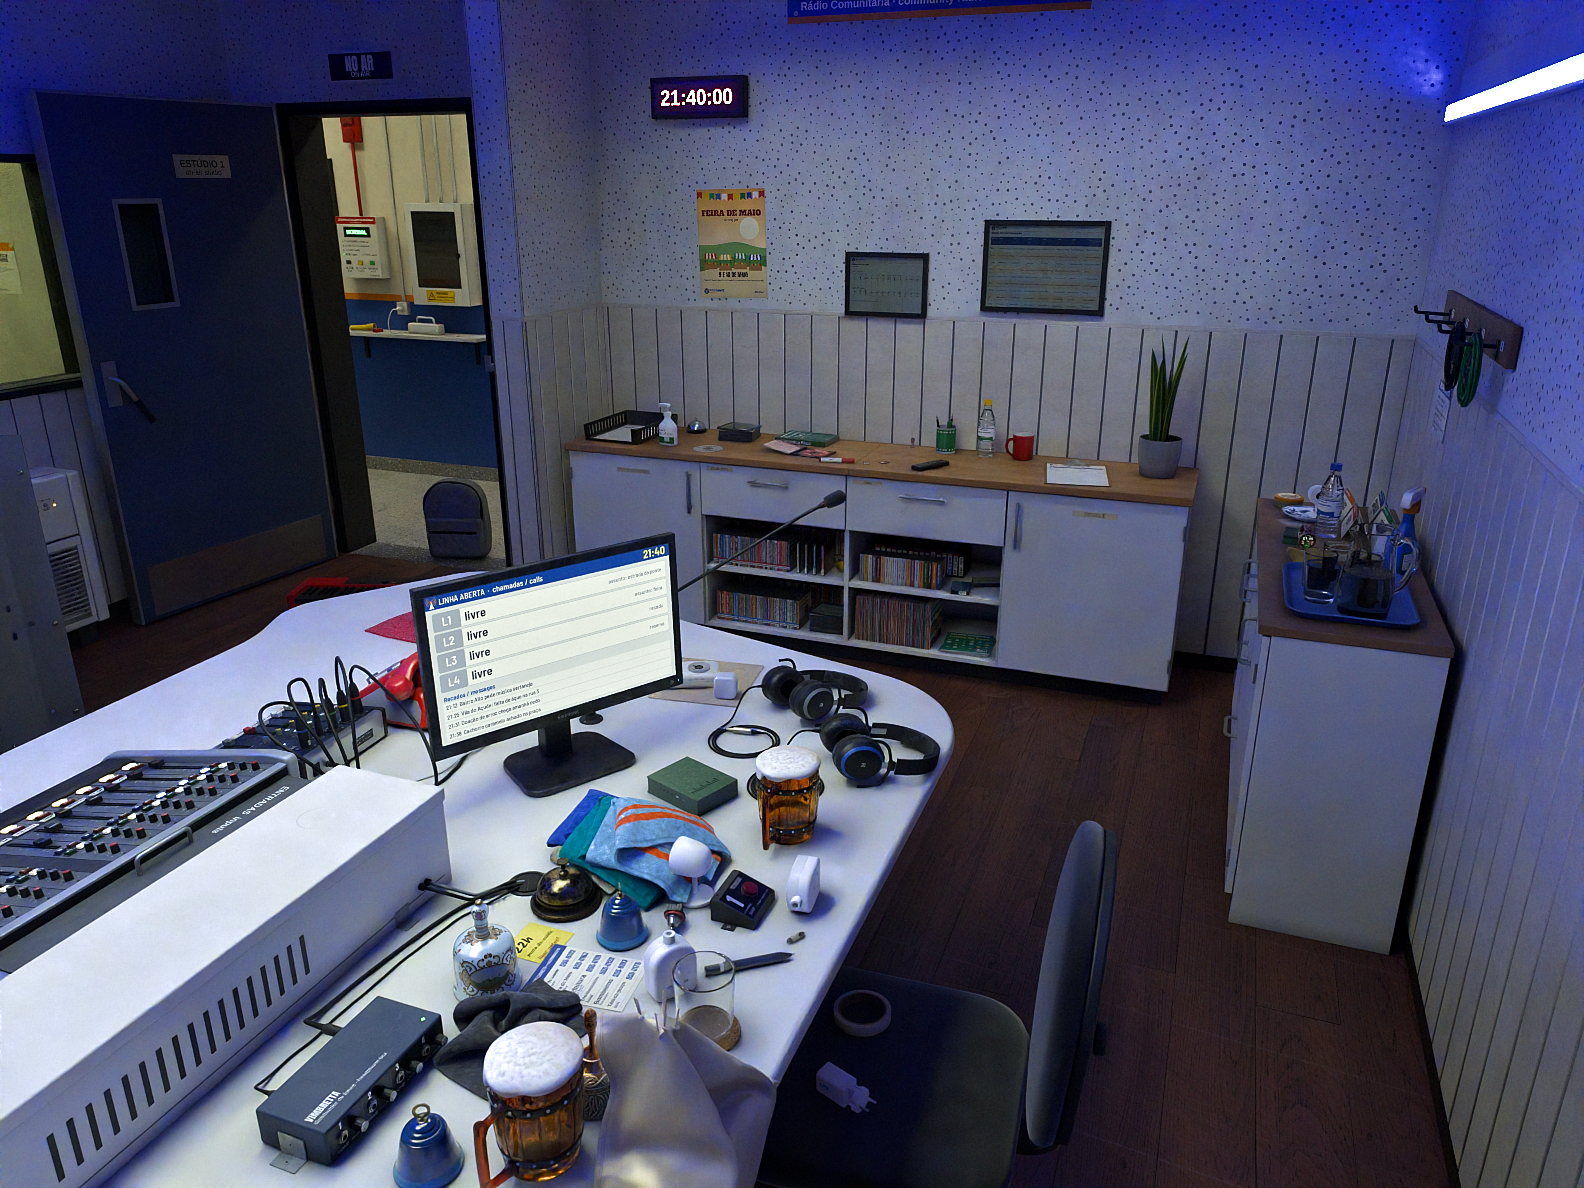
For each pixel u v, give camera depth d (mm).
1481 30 3324
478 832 1911
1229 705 4109
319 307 5422
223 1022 1374
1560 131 2310
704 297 4671
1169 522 3822
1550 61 2435
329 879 1514
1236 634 4316
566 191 4491
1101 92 3909
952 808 3436
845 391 4575
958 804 3458
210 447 4993
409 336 6849
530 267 4324
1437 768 2677
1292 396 3986
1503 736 2164
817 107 4271
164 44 4852
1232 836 2843
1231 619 4305
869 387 4534
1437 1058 2339
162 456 4799
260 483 5249
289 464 5376
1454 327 2753
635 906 1627
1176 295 4021
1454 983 2282
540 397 4487
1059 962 1463
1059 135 3996
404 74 4847
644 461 4483
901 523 4173
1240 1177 2162
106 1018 1250
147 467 4747
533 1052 1228
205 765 1949
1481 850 2209
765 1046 1437
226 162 4854
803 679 2358
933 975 2713
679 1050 1244
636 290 4772
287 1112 1271
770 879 1781
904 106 4153
